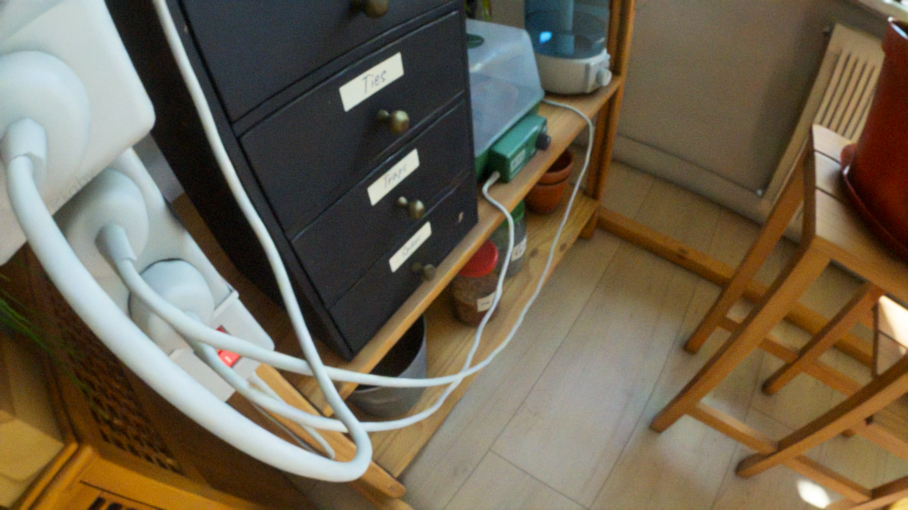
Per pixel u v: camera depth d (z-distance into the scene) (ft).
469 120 1.346
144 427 1.119
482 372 3.086
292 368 0.485
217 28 0.572
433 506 2.487
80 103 0.222
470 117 1.342
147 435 1.082
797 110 2.748
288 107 0.775
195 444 1.439
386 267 1.322
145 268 0.499
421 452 2.736
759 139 3.197
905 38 0.657
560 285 3.508
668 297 3.312
